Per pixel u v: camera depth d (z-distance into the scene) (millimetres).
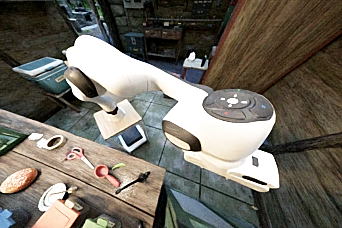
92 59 197
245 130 90
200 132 131
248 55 1051
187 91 221
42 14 1469
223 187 1107
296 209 782
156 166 476
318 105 826
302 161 814
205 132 122
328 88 814
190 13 2312
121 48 3464
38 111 1652
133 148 1261
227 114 95
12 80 1363
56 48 1661
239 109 94
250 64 1107
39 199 416
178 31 2269
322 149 742
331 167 690
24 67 1260
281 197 871
